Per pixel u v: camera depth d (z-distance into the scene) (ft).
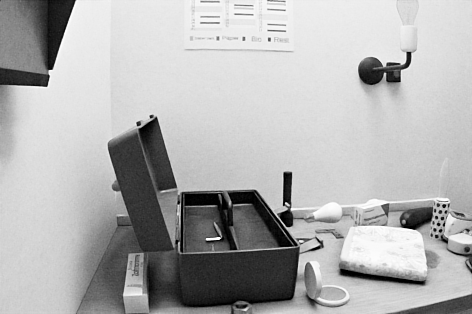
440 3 3.317
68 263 1.804
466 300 1.888
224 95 3.219
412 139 3.528
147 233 1.844
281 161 3.388
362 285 2.137
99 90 2.667
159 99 3.154
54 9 1.237
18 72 1.001
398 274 2.114
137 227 1.839
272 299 2.001
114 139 1.762
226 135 3.283
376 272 2.178
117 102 3.110
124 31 3.010
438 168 3.631
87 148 2.324
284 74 3.252
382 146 3.496
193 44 3.101
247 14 3.111
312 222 3.344
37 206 1.444
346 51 3.285
